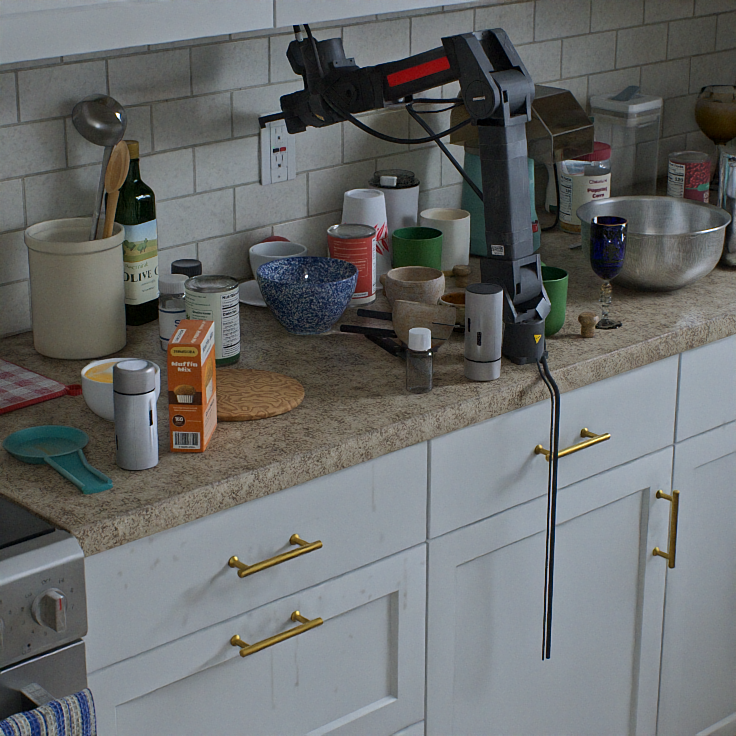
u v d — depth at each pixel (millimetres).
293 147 2896
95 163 2654
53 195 2617
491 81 2410
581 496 2613
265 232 2908
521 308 2518
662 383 2678
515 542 2549
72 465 2143
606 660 2772
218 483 2119
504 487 2489
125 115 2585
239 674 2242
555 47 3265
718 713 3033
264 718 2292
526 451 2502
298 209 2943
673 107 3539
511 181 2455
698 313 2733
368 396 2390
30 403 2350
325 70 2642
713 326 2717
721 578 2935
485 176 2472
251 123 2832
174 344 2160
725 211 2867
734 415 2829
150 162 2719
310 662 2324
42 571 1934
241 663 2240
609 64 3378
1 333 2615
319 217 2979
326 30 2889
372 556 2342
